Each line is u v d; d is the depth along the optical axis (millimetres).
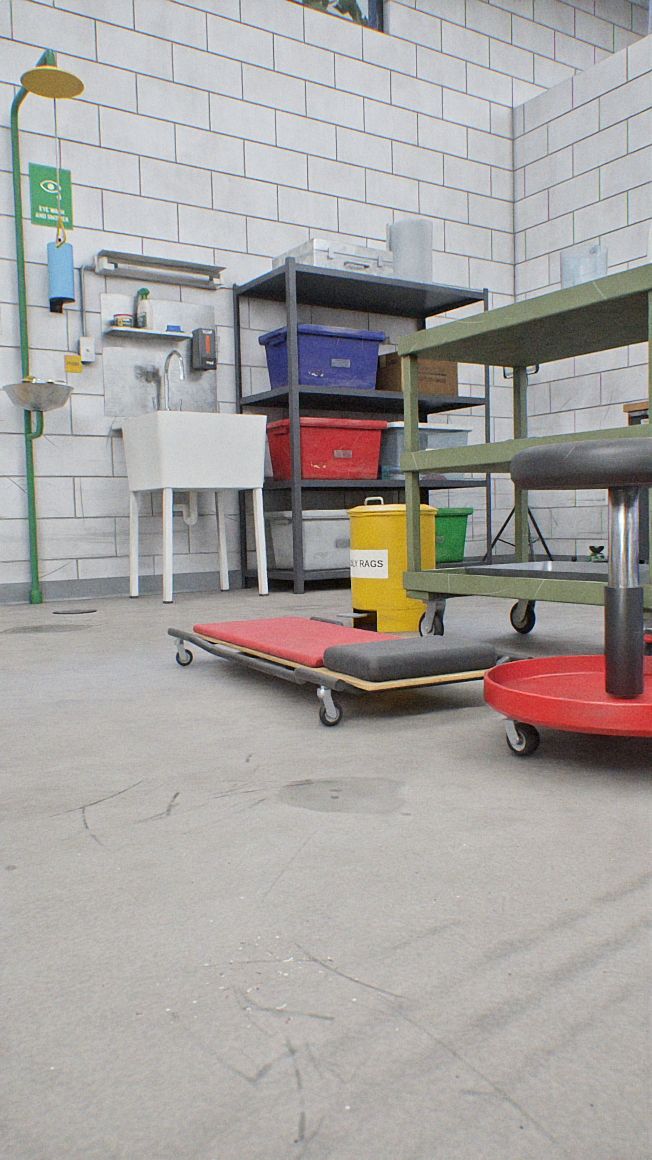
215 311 4788
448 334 2333
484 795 1172
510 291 5948
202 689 1966
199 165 4705
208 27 4702
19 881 926
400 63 5386
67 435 4391
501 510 5982
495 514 5954
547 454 1256
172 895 881
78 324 4391
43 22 4244
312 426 4532
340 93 5163
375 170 5326
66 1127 545
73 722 1668
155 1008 677
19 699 1904
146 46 4523
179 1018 662
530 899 852
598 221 5374
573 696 1385
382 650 1642
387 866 941
